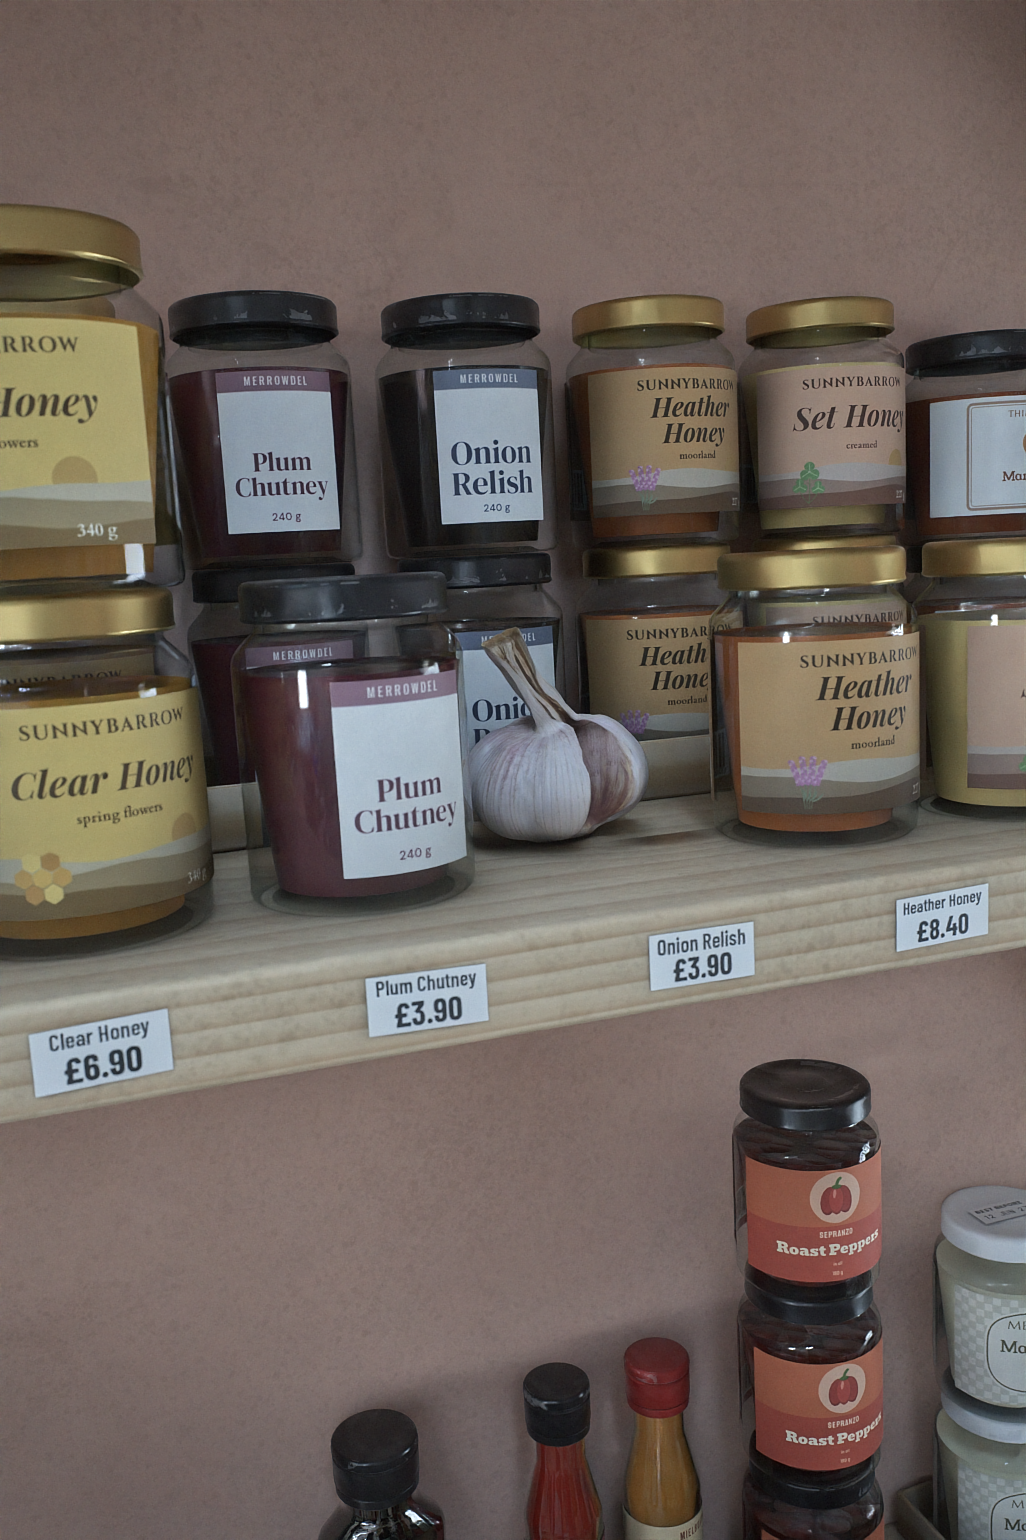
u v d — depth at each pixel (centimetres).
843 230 57.7
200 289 49.6
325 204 50.6
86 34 47.2
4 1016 29.5
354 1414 56.4
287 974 31.5
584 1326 60.9
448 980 32.8
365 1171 56.5
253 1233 55.2
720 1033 61.2
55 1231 52.6
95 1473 54.4
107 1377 54.0
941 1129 66.0
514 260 53.3
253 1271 55.4
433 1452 59.3
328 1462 57.7
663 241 55.2
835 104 56.8
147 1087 30.8
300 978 31.6
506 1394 60.1
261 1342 56.0
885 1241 65.8
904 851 39.4
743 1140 58.2
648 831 44.0
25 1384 53.0
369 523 52.8
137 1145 53.2
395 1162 56.8
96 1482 54.5
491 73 52.0
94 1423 54.1
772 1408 57.8
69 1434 53.9
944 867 37.4
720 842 41.9
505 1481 60.7
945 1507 68.0
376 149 51.0
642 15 53.6
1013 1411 62.1
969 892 37.5
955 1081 65.9
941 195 59.0
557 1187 59.5
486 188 52.5
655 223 55.0
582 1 52.8
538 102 52.7
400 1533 54.3
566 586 55.8
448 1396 59.2
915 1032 64.7
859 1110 55.9
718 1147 62.0
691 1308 62.7
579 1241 60.3
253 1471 56.7
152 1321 54.3
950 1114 66.1
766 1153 56.8
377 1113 56.3
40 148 47.2
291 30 49.4
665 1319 62.3
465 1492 60.1
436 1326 58.5
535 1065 58.4
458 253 52.5
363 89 50.5
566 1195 59.7
